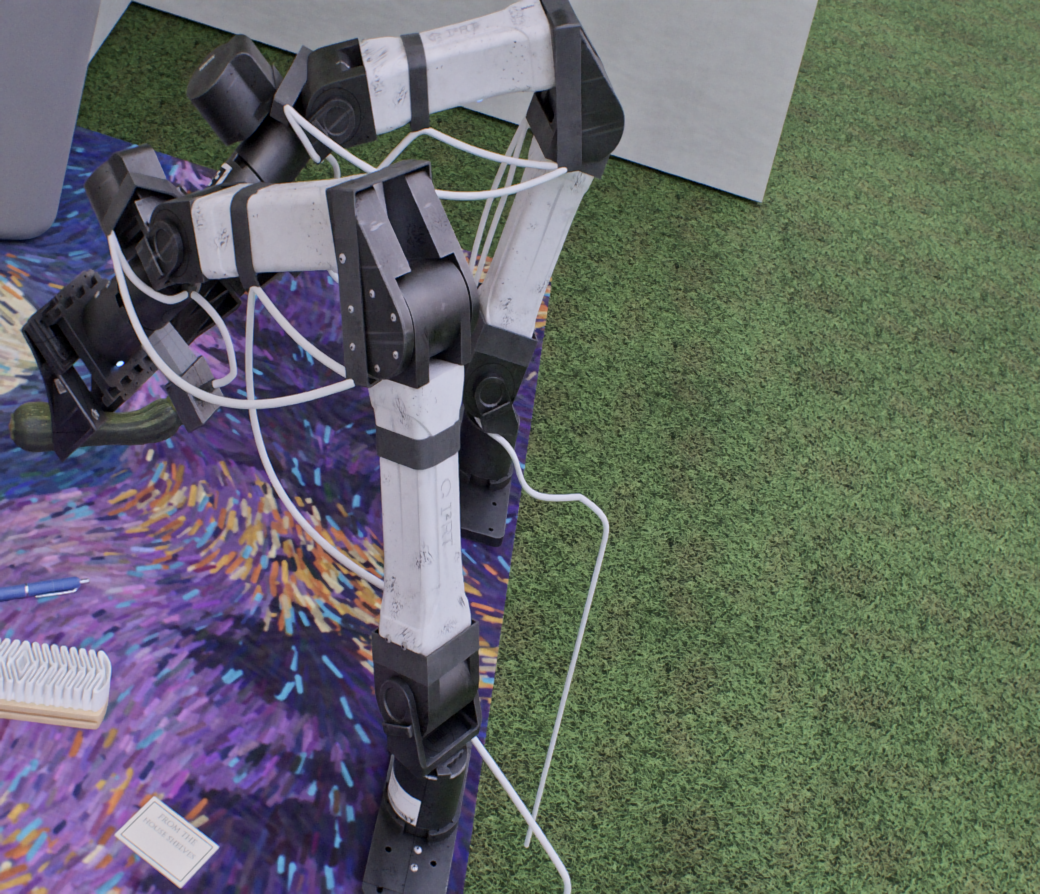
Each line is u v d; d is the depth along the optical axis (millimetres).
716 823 2938
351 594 1647
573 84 1582
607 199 4559
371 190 1272
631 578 3379
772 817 2985
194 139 4218
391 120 1577
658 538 3501
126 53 4458
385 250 1262
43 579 1552
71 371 1518
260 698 1513
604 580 3352
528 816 1462
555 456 3620
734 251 4529
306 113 1554
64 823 1357
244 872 1367
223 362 1873
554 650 3160
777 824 2975
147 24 4613
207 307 1473
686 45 4574
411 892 1382
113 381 1521
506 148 4626
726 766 3050
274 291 2004
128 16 4619
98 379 1516
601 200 4546
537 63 1580
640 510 3556
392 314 1255
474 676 1405
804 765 3106
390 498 1341
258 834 1400
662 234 4493
